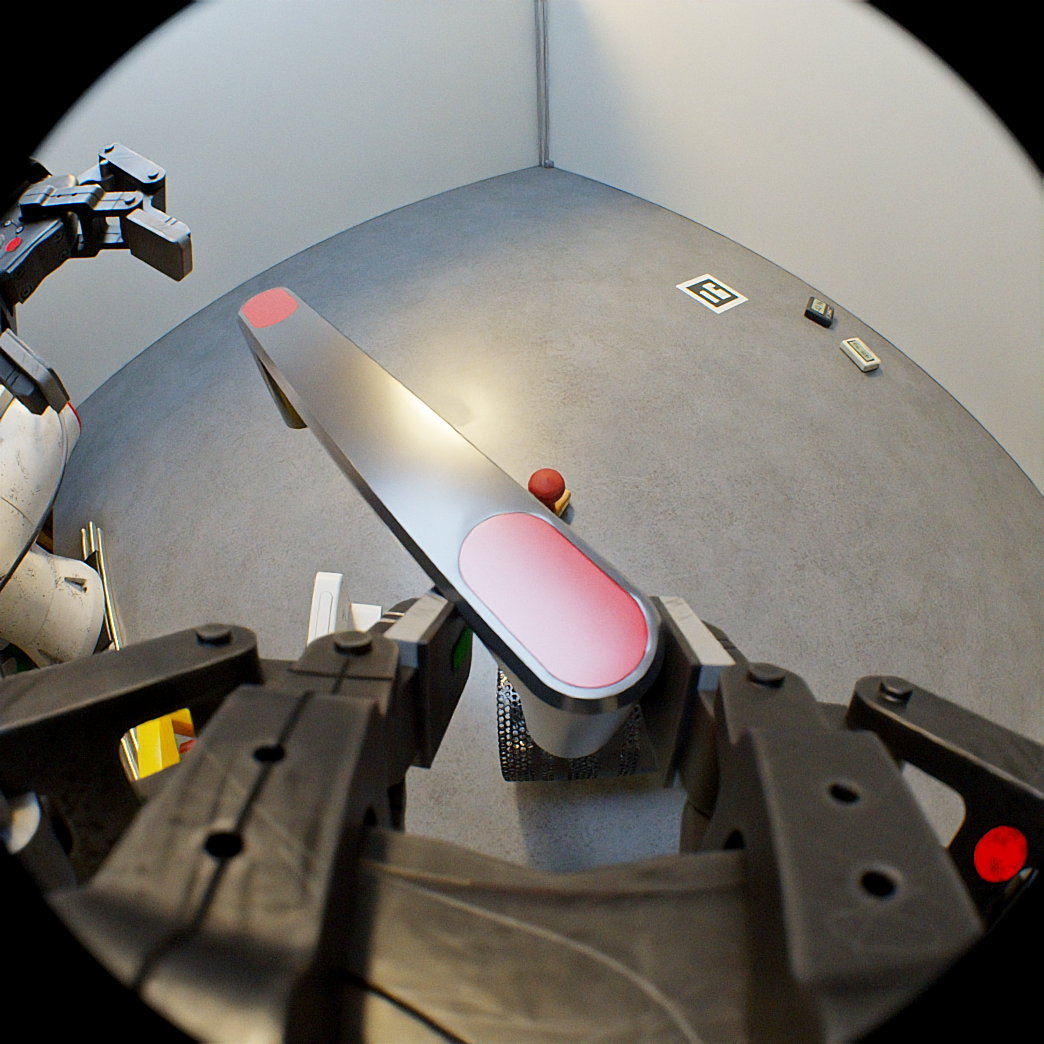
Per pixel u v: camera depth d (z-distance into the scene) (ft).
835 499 1.501
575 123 2.686
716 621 1.304
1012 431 1.540
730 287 2.177
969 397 1.717
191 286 2.190
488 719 1.190
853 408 1.735
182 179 1.643
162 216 0.384
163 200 0.412
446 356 1.898
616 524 1.476
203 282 2.235
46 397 0.298
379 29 1.605
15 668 2.500
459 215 2.668
